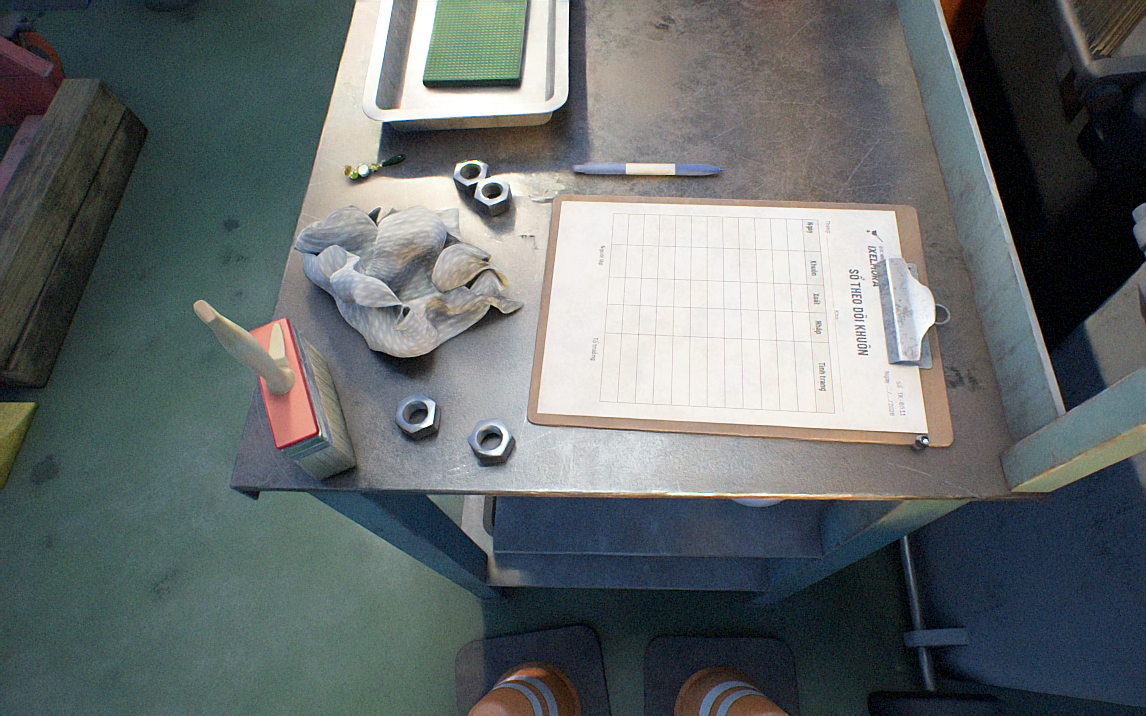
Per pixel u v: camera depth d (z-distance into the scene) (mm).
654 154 648
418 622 1284
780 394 529
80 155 1649
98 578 1350
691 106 673
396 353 531
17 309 1486
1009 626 908
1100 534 718
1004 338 517
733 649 1216
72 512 1414
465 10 737
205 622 1303
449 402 545
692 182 631
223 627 1297
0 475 1437
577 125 669
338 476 522
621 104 679
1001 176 904
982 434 511
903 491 495
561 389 541
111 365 1567
